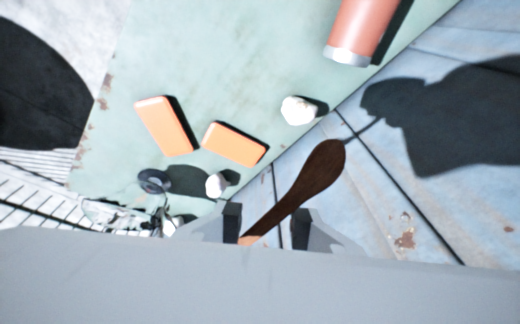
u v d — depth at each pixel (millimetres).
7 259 53
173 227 487
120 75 355
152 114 385
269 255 60
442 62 275
